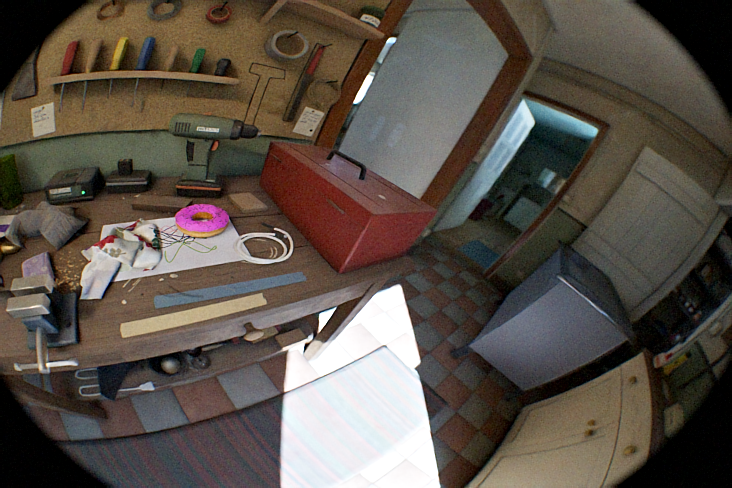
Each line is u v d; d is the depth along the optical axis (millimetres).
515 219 4522
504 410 890
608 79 904
